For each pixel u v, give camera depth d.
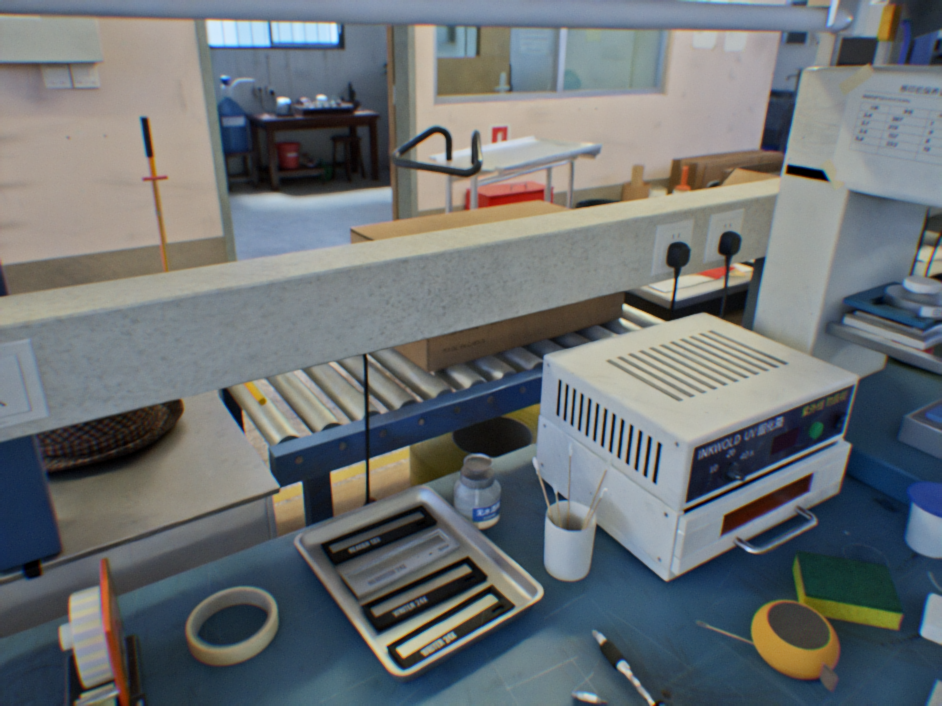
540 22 0.619
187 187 3.029
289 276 0.812
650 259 1.148
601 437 0.887
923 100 0.904
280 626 0.776
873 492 1.022
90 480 1.033
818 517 0.967
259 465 1.074
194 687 0.704
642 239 1.121
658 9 0.685
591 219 1.082
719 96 4.688
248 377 0.823
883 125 0.948
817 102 1.018
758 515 0.892
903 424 1.047
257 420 1.223
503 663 0.735
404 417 1.231
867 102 0.960
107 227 2.911
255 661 0.733
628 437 0.843
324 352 0.868
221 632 0.767
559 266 1.040
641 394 0.860
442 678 0.717
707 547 0.837
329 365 1.398
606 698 0.699
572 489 0.966
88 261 2.911
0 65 2.543
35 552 0.872
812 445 0.915
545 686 0.711
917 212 1.146
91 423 1.061
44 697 0.692
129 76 2.773
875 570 0.825
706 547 0.836
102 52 2.607
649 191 4.344
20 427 0.705
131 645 0.712
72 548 0.900
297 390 1.298
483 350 1.437
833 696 0.708
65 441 1.053
